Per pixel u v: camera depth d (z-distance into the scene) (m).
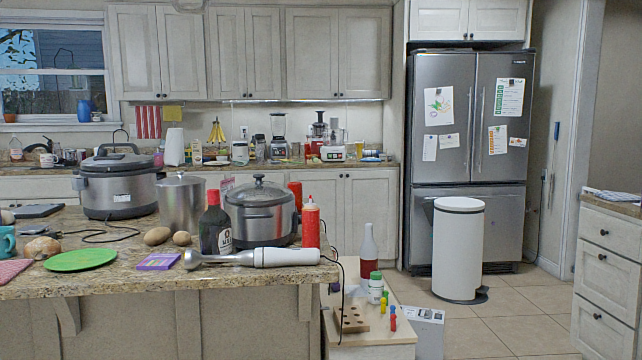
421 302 3.214
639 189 4.610
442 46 3.942
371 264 1.939
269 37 3.715
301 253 1.349
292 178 3.585
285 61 3.772
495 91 3.439
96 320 1.589
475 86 3.422
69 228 1.817
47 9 3.823
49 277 1.307
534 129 3.930
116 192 1.888
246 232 1.462
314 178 3.602
